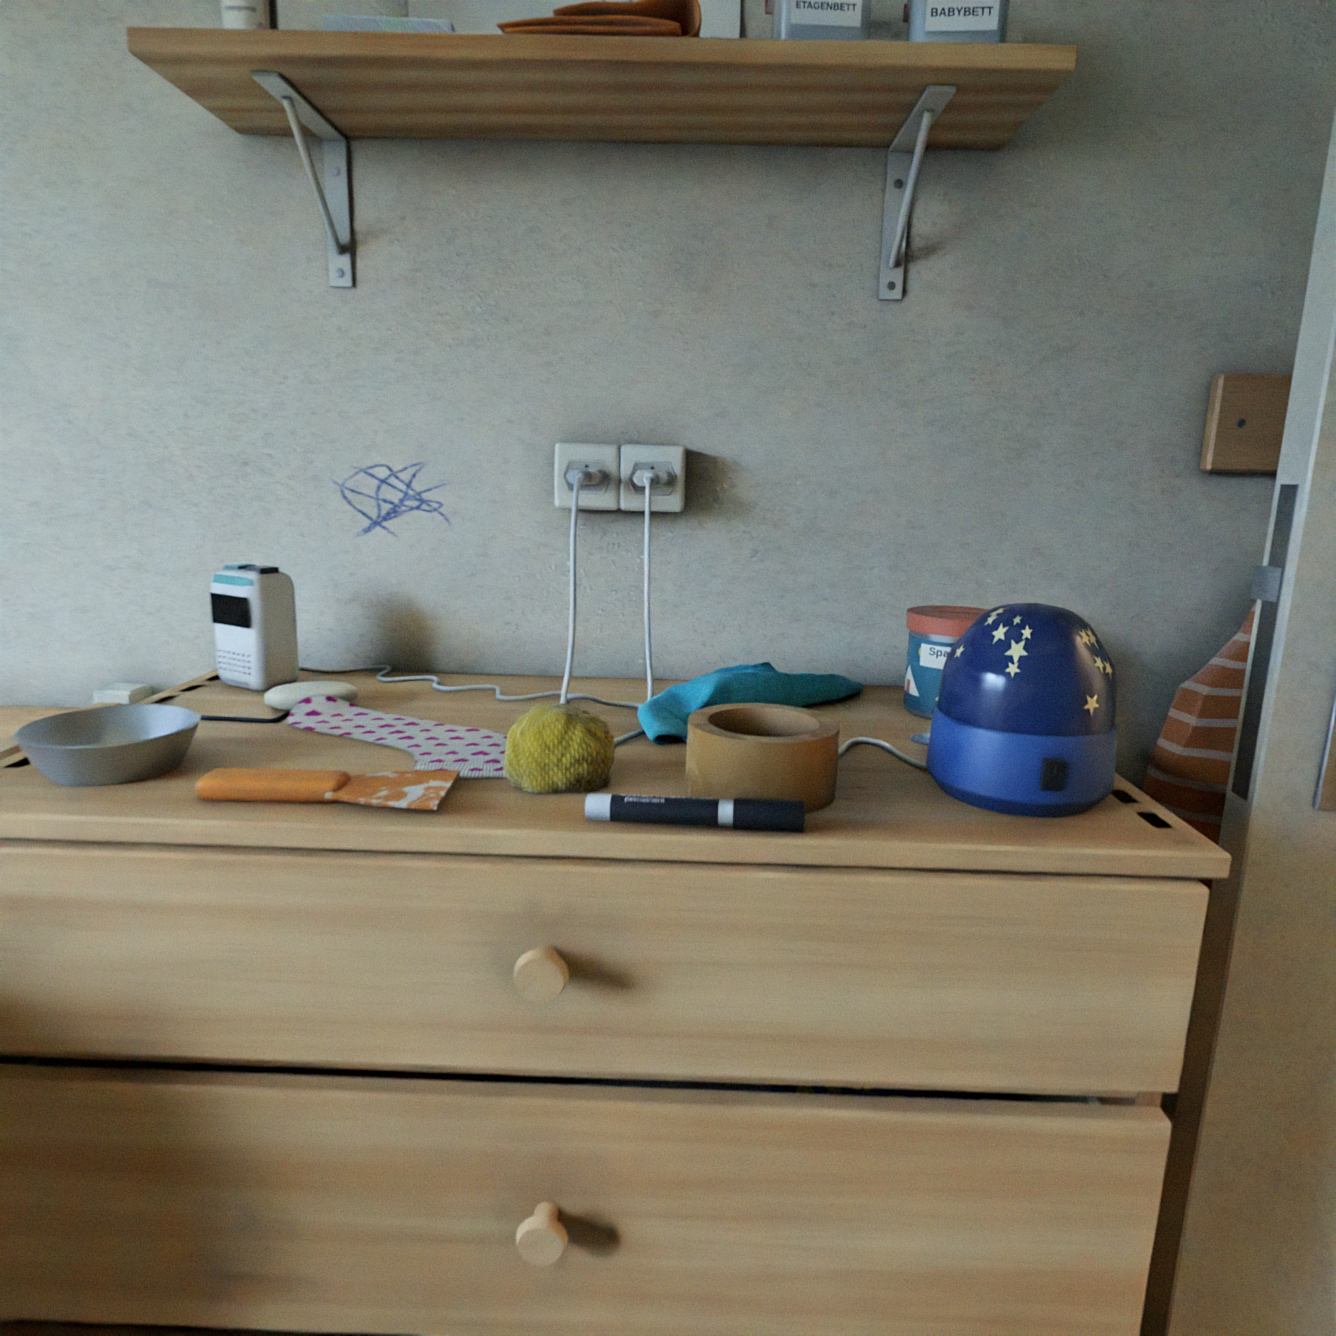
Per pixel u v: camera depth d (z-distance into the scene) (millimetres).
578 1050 576
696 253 893
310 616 975
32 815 562
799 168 875
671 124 822
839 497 938
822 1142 586
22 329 921
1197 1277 781
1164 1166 584
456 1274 613
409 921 560
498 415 928
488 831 557
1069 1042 568
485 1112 587
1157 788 925
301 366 922
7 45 868
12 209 898
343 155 878
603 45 696
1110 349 903
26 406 936
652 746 732
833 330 904
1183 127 861
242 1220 607
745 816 557
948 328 902
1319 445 639
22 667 993
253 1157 597
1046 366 907
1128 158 867
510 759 623
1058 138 865
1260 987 724
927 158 871
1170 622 957
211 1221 608
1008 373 909
